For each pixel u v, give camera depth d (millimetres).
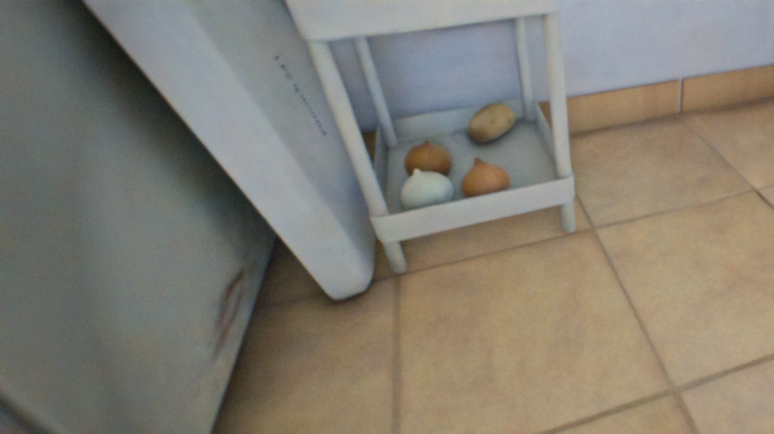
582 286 584
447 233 669
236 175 439
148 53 370
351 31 440
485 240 656
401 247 648
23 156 292
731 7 864
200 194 464
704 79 920
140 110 405
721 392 468
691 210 699
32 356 272
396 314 556
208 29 404
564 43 799
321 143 561
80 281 312
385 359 506
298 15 421
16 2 310
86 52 360
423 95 769
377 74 729
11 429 260
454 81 774
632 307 558
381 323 544
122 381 328
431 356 508
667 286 581
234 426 451
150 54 370
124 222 360
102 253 334
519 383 481
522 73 765
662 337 522
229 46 428
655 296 569
